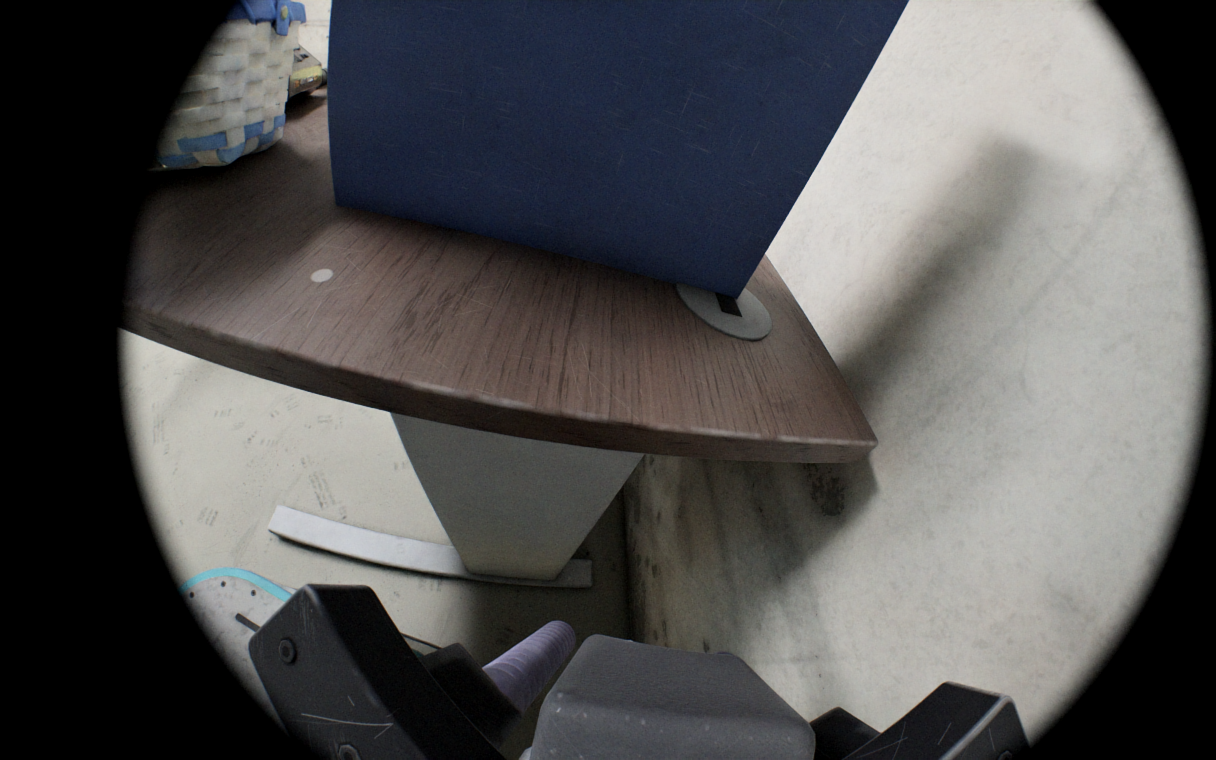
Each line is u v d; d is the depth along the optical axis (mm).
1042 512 116
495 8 109
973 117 183
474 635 482
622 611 625
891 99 263
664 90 147
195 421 420
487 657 462
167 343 70
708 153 171
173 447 352
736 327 215
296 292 106
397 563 487
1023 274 152
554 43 125
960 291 194
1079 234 118
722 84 146
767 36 130
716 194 188
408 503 606
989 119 170
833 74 143
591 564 650
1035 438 131
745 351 202
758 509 354
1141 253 84
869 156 291
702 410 154
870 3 115
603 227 196
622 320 180
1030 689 79
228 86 93
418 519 593
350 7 89
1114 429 92
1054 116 124
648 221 196
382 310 122
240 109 112
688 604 432
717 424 151
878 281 268
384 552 488
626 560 719
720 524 415
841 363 294
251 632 184
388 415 721
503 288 162
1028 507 125
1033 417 135
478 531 341
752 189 188
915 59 232
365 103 123
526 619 544
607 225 195
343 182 147
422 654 289
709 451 158
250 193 129
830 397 202
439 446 206
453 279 153
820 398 197
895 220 256
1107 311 103
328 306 110
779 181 185
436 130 142
